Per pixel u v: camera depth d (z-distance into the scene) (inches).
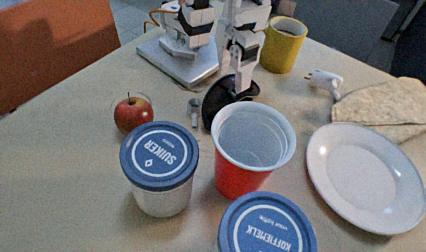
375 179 15.85
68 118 16.64
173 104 18.42
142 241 12.36
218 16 27.35
